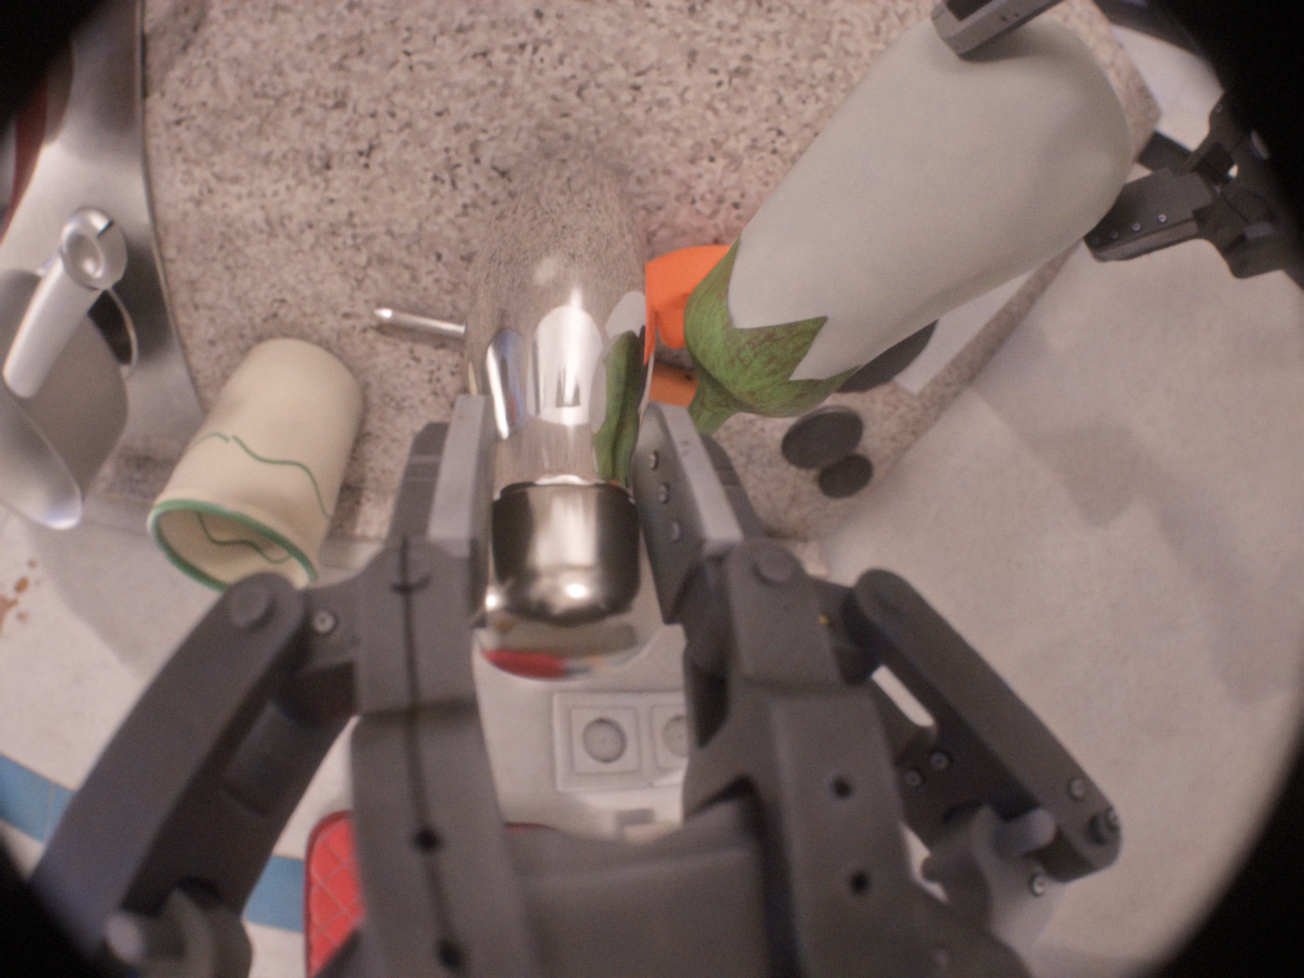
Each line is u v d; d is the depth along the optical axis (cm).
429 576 5.3
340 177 21.7
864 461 46.1
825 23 17.3
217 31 12.5
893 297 10.2
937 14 6.4
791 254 10.6
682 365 36.1
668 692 41.7
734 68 19.7
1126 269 23.1
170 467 35.9
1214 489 17.1
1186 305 18.5
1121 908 14.6
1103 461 26.1
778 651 5.3
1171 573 19.8
